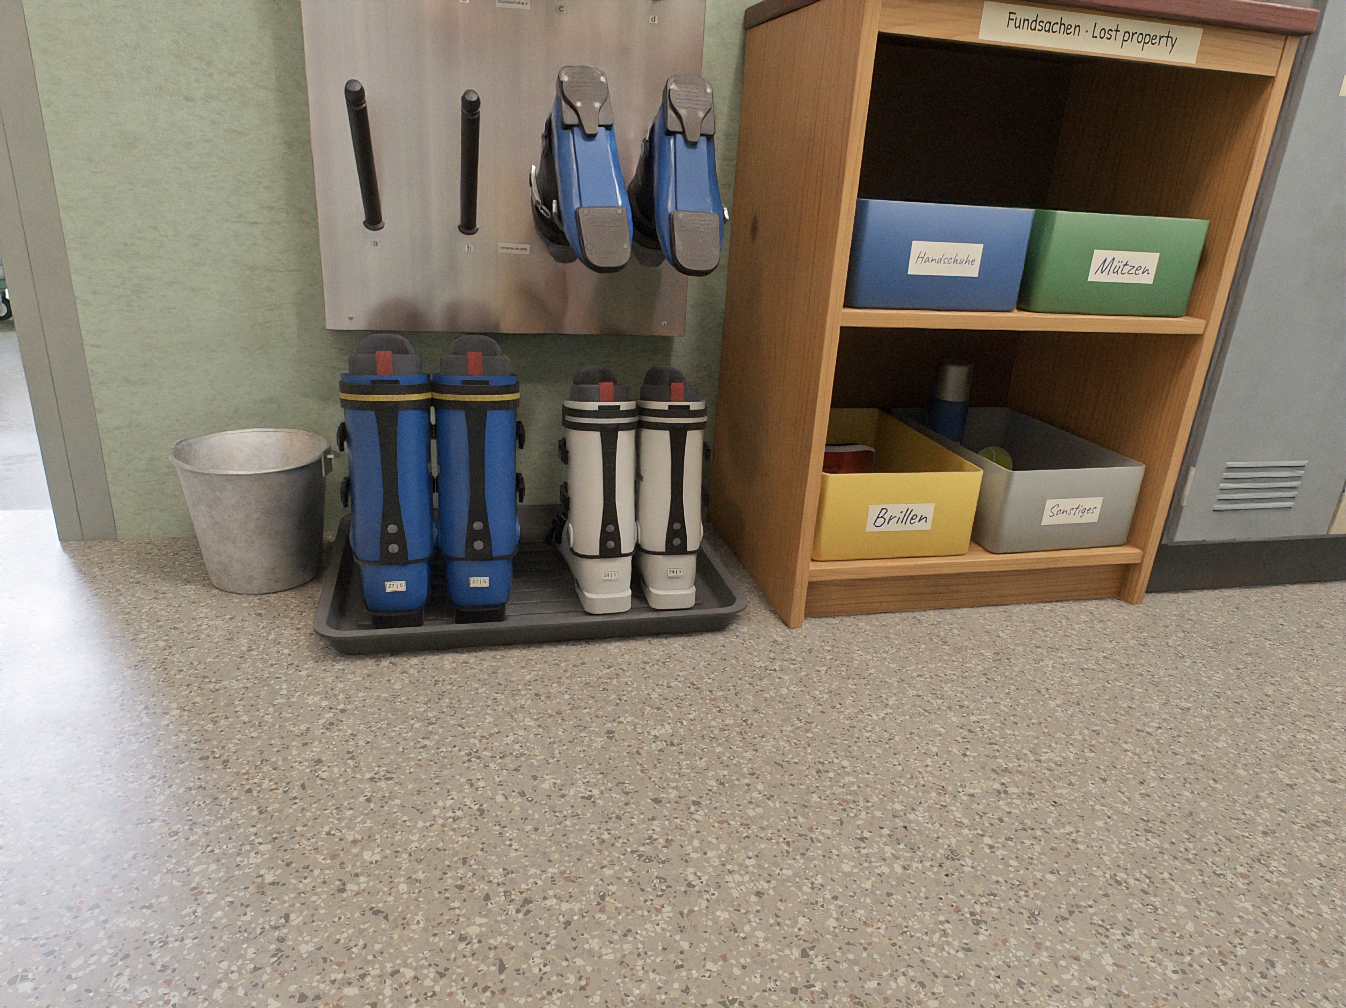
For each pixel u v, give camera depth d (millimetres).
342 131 1198
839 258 1059
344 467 1421
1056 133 1501
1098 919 773
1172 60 1073
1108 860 843
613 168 1055
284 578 1240
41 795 836
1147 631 1298
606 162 1046
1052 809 908
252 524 1183
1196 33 1068
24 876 744
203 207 1242
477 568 1145
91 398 1292
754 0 1320
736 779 922
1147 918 778
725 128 1376
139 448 1336
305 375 1356
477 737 961
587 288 1354
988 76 1437
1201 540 1362
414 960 690
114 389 1298
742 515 1417
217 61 1185
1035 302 1176
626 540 1211
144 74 1171
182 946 689
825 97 1067
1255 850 869
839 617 1279
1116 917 777
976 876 813
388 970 680
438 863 787
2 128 1152
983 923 761
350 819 831
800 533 1186
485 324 1336
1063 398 1515
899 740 1004
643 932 729
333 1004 651
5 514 1436
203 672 1046
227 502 1162
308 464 1197
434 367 1399
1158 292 1206
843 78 1018
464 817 843
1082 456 1448
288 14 1186
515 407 1149
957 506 1253
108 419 1311
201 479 1151
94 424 1306
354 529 1128
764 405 1304
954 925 757
